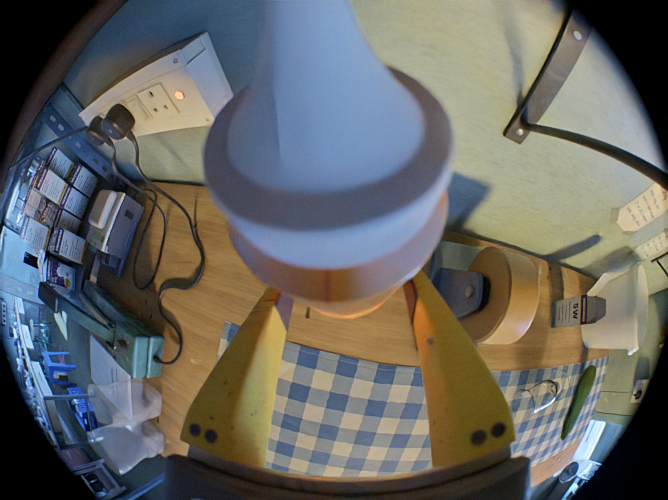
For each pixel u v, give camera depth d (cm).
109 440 68.4
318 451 24.8
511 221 27.3
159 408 26.2
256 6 8.6
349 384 28.3
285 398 27.8
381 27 9.9
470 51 9.2
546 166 15.2
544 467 14.3
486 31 6.9
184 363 29.4
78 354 95.7
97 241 28.3
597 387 18.4
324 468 23.6
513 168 18.2
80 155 23.2
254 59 14.0
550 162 14.4
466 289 20.9
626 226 11.2
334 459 24.2
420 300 8.2
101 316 26.2
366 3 8.1
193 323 31.5
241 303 32.4
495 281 17.7
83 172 31.4
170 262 34.8
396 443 24.7
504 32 6.1
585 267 28.5
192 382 28.4
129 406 24.7
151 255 35.5
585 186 13.4
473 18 6.4
